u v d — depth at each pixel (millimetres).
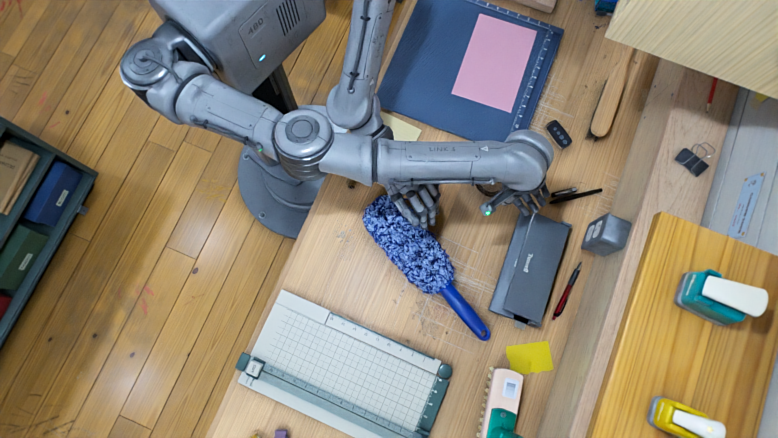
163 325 1994
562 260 1144
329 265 1142
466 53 1244
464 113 1210
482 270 1139
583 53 1257
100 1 2307
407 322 1115
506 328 1112
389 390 1068
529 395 1081
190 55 900
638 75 1244
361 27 804
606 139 1207
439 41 1252
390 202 1087
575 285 1132
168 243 2064
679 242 687
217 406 1928
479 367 1094
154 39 877
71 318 1999
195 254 2055
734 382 648
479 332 1085
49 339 1982
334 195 1177
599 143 1205
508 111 1211
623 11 654
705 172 991
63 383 1947
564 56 1255
